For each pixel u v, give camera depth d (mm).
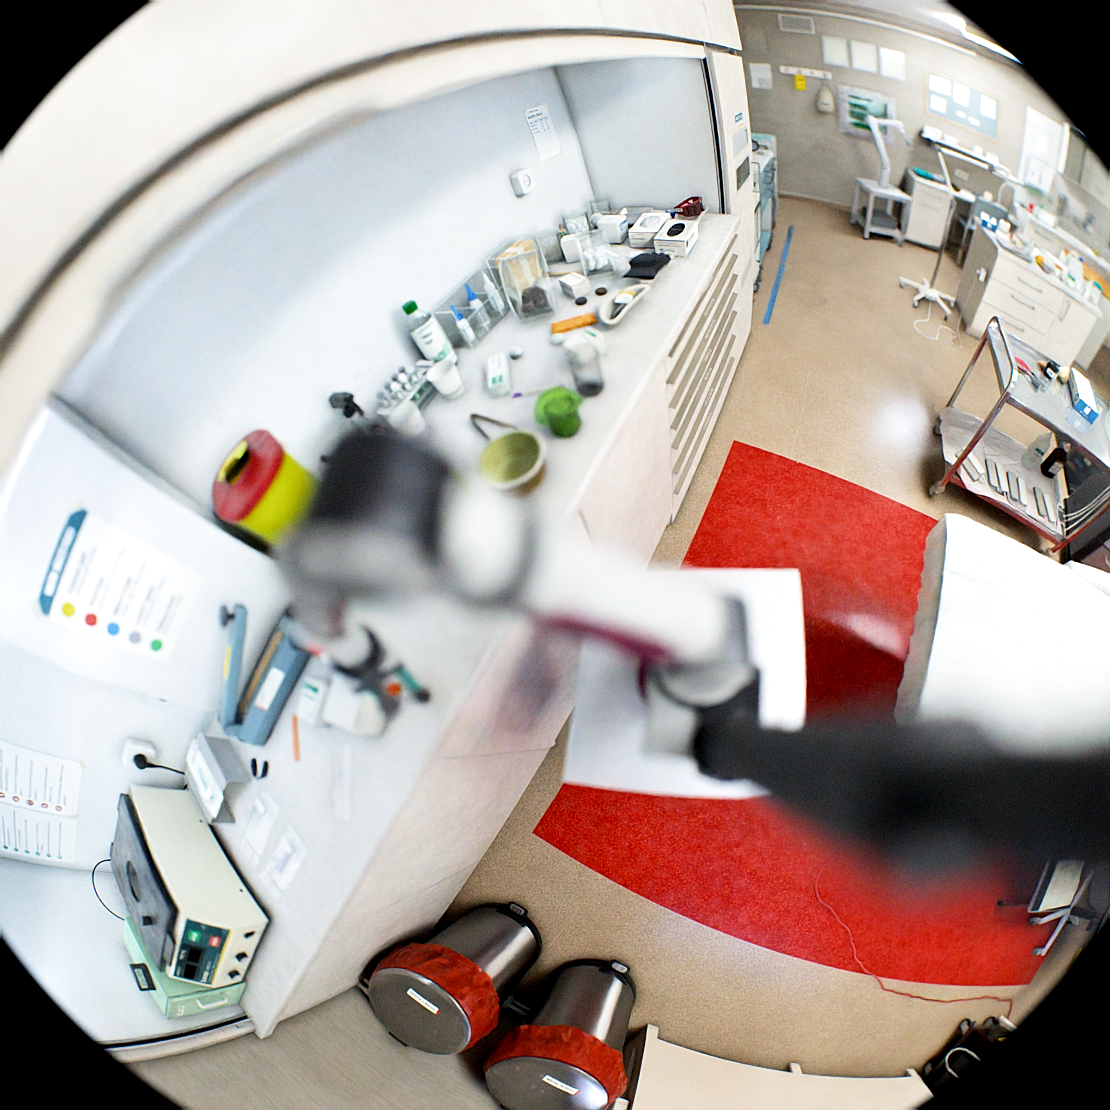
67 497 303
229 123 121
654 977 893
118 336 368
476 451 838
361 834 538
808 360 1893
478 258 1005
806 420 1736
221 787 569
